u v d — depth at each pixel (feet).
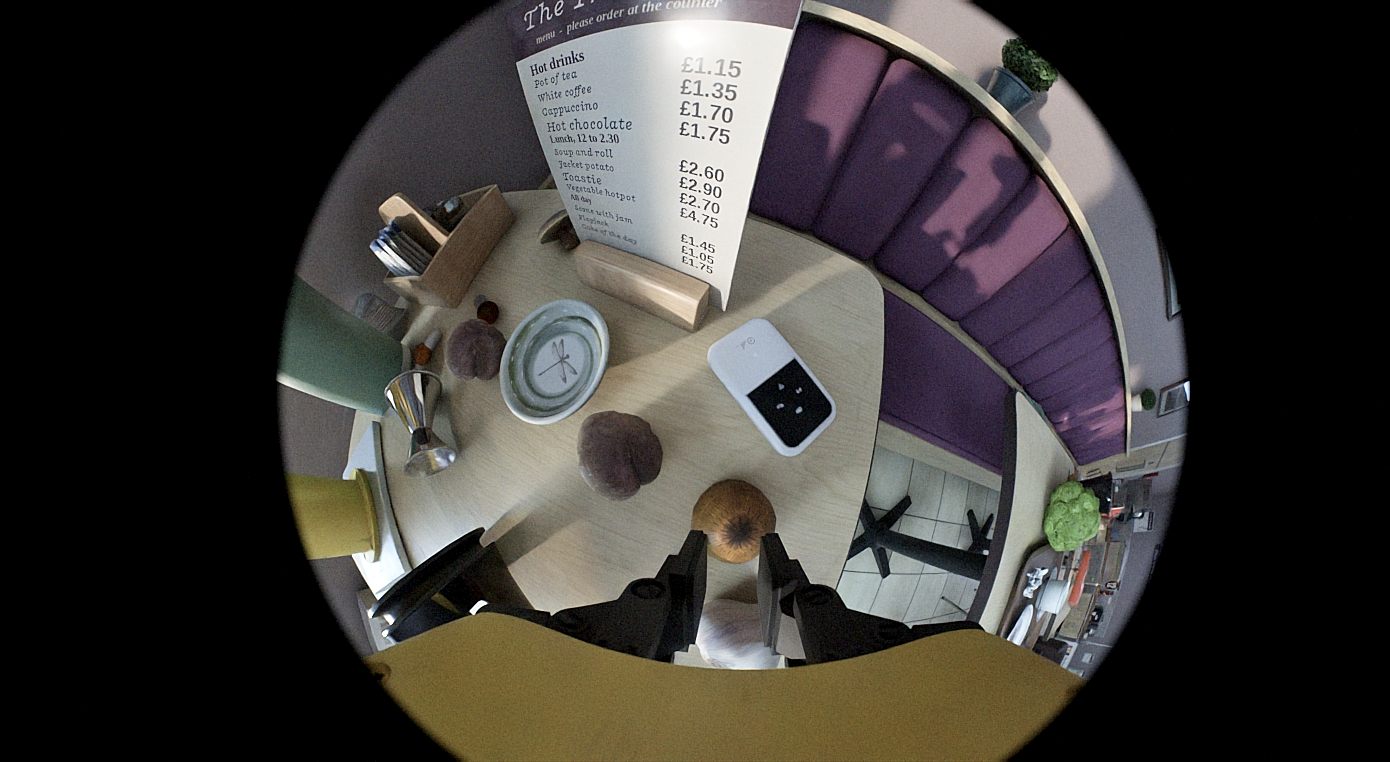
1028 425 0.797
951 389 1.918
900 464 3.216
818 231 1.913
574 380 0.511
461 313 0.522
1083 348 1.012
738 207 0.320
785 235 0.761
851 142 1.109
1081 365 1.160
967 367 2.053
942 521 3.078
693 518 0.461
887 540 2.367
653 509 0.498
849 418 0.618
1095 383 1.085
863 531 2.887
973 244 1.292
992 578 0.560
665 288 0.517
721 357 0.561
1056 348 1.352
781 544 0.262
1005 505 0.686
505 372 0.448
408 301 0.458
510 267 0.590
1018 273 1.186
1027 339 1.556
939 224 1.305
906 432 1.964
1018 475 0.696
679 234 0.421
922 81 0.446
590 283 0.581
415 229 0.278
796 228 1.974
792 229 2.039
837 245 1.991
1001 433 1.930
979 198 0.920
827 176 1.416
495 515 0.416
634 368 0.570
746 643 0.303
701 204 0.338
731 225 0.359
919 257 1.662
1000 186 0.727
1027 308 1.326
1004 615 0.473
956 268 1.566
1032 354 1.695
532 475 0.466
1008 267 1.203
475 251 0.511
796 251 0.746
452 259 0.424
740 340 0.578
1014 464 0.718
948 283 1.718
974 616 0.522
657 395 0.563
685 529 0.496
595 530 0.463
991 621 0.479
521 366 0.488
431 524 0.341
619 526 0.475
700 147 0.239
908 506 2.947
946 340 2.081
